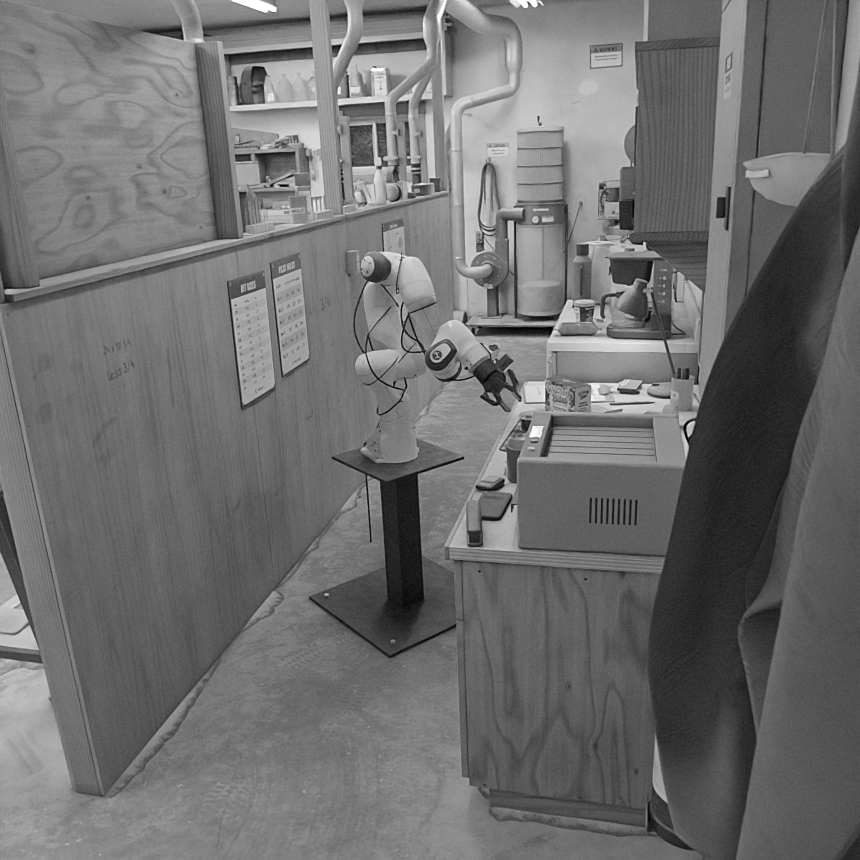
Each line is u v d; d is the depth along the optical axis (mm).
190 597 2629
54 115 2053
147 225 2470
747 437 724
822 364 622
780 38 1031
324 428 3733
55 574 1999
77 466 2062
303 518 3530
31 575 2017
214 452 2748
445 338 2650
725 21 1281
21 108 1941
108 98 2261
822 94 1041
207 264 2654
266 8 6537
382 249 4482
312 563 3475
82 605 2101
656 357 3093
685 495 689
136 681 2349
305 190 3487
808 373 651
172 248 2610
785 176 801
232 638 2925
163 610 2476
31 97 1971
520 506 1830
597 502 1787
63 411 2003
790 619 573
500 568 1886
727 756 820
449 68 7277
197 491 2649
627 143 6193
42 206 2026
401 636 2895
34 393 1902
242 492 2960
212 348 2708
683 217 1755
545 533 1838
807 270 642
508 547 1876
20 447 1896
